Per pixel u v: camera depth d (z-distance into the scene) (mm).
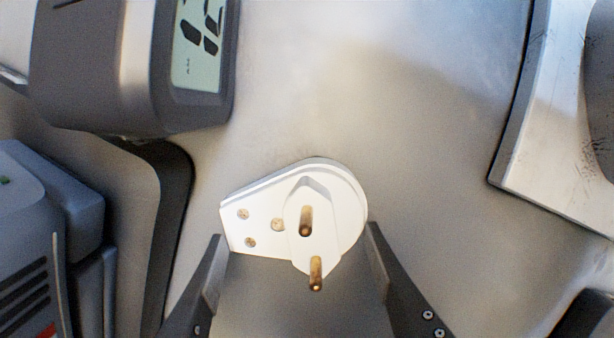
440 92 115
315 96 119
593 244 120
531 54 101
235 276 134
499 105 114
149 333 119
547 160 100
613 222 101
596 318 98
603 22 75
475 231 123
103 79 50
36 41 51
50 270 55
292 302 134
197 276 81
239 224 105
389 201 123
